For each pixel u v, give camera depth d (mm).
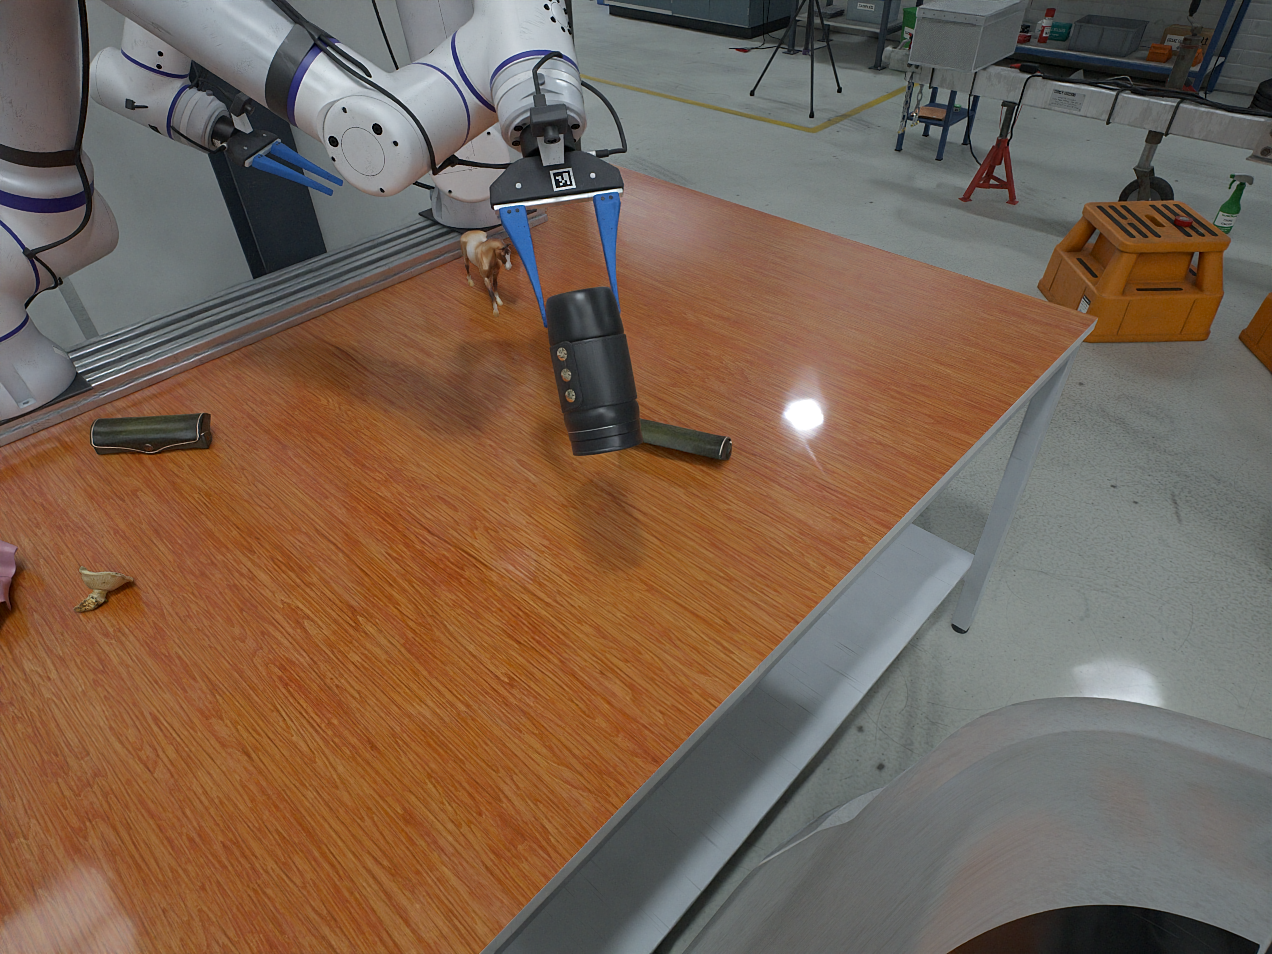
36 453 1254
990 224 4002
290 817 798
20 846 783
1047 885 411
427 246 1713
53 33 1053
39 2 1015
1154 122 3581
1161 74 5753
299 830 788
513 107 839
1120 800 508
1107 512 2414
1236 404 2816
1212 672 1978
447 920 723
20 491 1185
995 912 400
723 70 6285
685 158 4806
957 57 3820
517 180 850
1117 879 408
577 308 788
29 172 1171
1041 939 362
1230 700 1918
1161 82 5768
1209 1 5393
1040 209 4128
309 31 799
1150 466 2572
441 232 1767
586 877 1404
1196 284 3062
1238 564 2246
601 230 852
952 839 516
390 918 725
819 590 1010
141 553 1083
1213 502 2439
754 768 1553
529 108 835
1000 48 3933
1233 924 377
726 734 1610
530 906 740
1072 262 3243
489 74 868
